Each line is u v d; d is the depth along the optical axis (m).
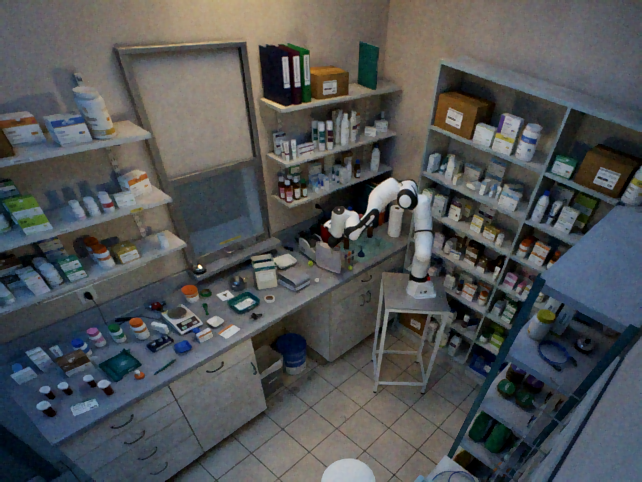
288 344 3.072
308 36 2.116
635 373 0.770
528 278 2.694
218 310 2.295
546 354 1.450
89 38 1.476
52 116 1.425
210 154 2.070
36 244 1.710
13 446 2.133
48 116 1.421
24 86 1.417
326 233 2.759
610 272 1.272
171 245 2.019
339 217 2.245
